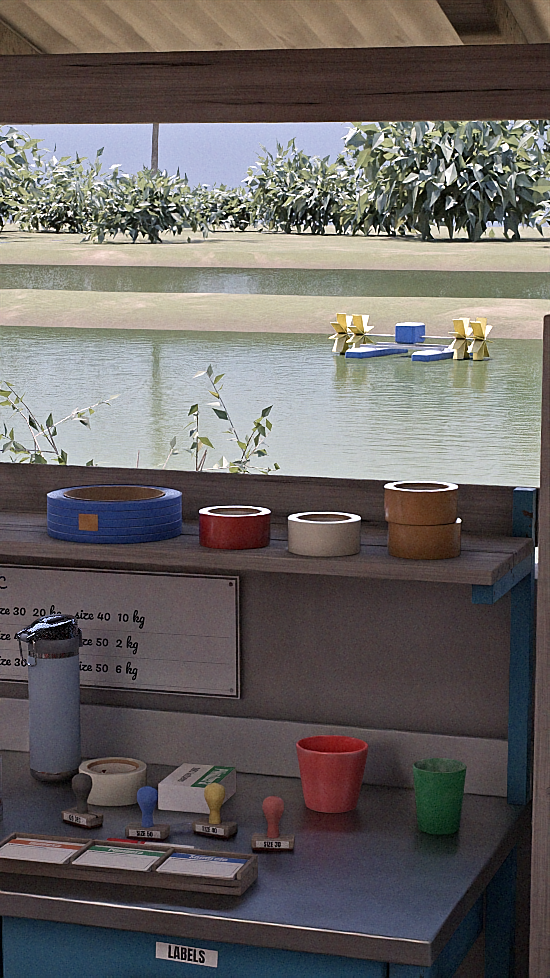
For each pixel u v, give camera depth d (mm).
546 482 2641
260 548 2949
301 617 3252
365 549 2945
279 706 3284
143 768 3130
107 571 3336
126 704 3368
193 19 3399
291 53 3182
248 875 2729
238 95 3217
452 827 2965
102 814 3003
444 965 2907
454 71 3107
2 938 2760
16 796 3147
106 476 3287
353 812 3072
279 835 2900
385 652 3216
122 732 3338
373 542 3002
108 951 2706
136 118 3274
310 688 3263
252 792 3174
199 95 3236
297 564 2868
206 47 3506
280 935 2600
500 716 3171
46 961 2737
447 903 2676
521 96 3080
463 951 3024
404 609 3197
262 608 3271
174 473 3250
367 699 3236
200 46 3495
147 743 3327
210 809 2956
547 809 2698
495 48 3083
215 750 3291
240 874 2695
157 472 3259
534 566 3083
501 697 3166
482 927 3146
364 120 3160
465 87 3104
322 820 3032
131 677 3347
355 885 2745
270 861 2843
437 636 3186
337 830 2984
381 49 3137
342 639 3236
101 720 3347
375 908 2656
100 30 3482
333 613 3234
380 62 3140
